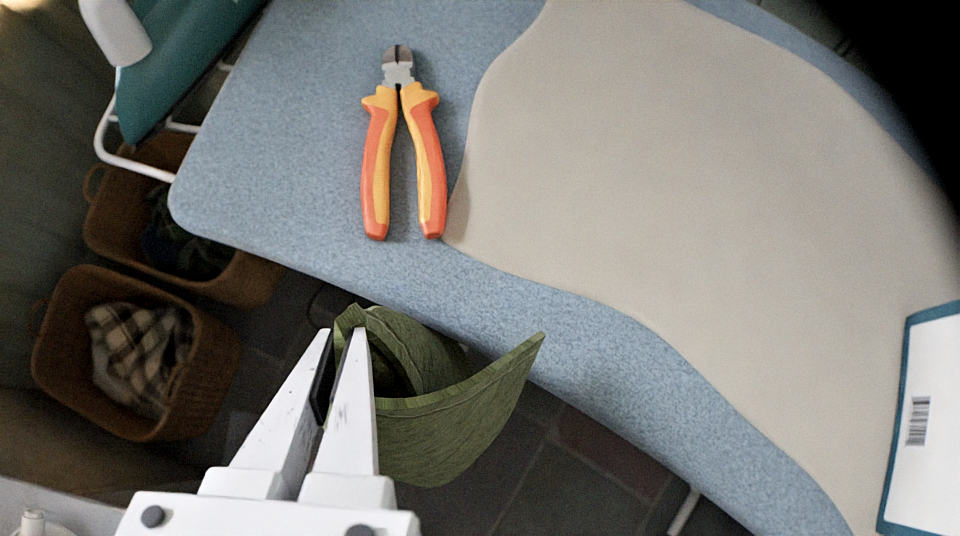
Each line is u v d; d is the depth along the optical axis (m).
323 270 0.306
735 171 0.171
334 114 0.277
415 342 0.223
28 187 0.975
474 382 0.192
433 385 0.263
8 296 1.123
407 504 1.139
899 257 0.120
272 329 1.211
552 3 0.191
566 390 0.255
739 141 0.163
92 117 0.970
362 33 0.254
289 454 0.131
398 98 0.251
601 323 0.236
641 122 0.192
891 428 0.148
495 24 0.214
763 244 0.175
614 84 0.193
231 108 0.306
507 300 0.258
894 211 0.113
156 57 0.290
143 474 1.119
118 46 0.268
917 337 0.118
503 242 0.252
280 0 0.270
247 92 0.299
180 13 0.266
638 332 0.227
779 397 0.189
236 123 0.307
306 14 0.266
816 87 0.117
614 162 0.208
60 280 1.144
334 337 0.149
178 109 0.338
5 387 1.264
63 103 0.886
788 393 0.186
